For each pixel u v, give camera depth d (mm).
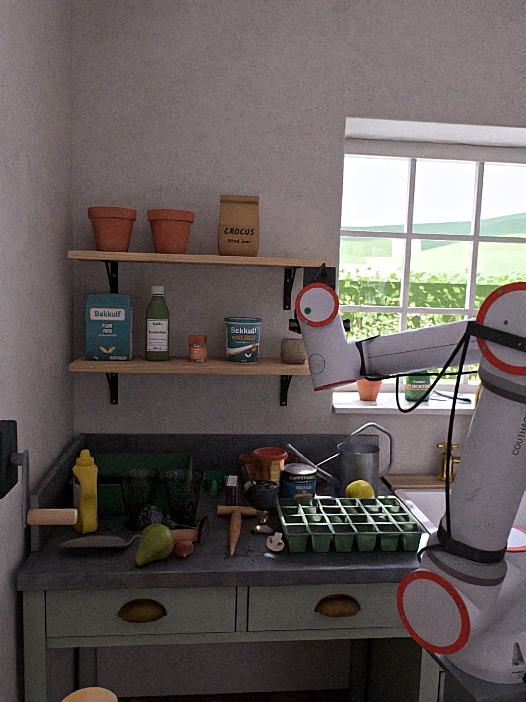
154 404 1794
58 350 1568
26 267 1274
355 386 2098
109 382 1676
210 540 1366
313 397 1841
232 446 1813
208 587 1258
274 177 1744
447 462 790
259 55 1701
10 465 965
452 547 813
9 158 1153
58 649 1637
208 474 1754
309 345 1056
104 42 1656
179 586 1220
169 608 1255
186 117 1700
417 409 1853
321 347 1041
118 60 1665
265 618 1280
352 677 1920
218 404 1814
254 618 1277
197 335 1690
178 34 1672
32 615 1227
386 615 1307
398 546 1366
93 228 1593
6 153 1135
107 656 1878
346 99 1740
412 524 1378
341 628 1307
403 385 2115
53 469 1437
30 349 1317
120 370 1570
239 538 1382
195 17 1671
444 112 1773
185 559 1270
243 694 1932
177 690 1914
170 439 1791
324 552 1323
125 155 1696
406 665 1565
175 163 1712
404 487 1786
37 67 1332
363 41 1726
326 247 1787
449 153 2030
